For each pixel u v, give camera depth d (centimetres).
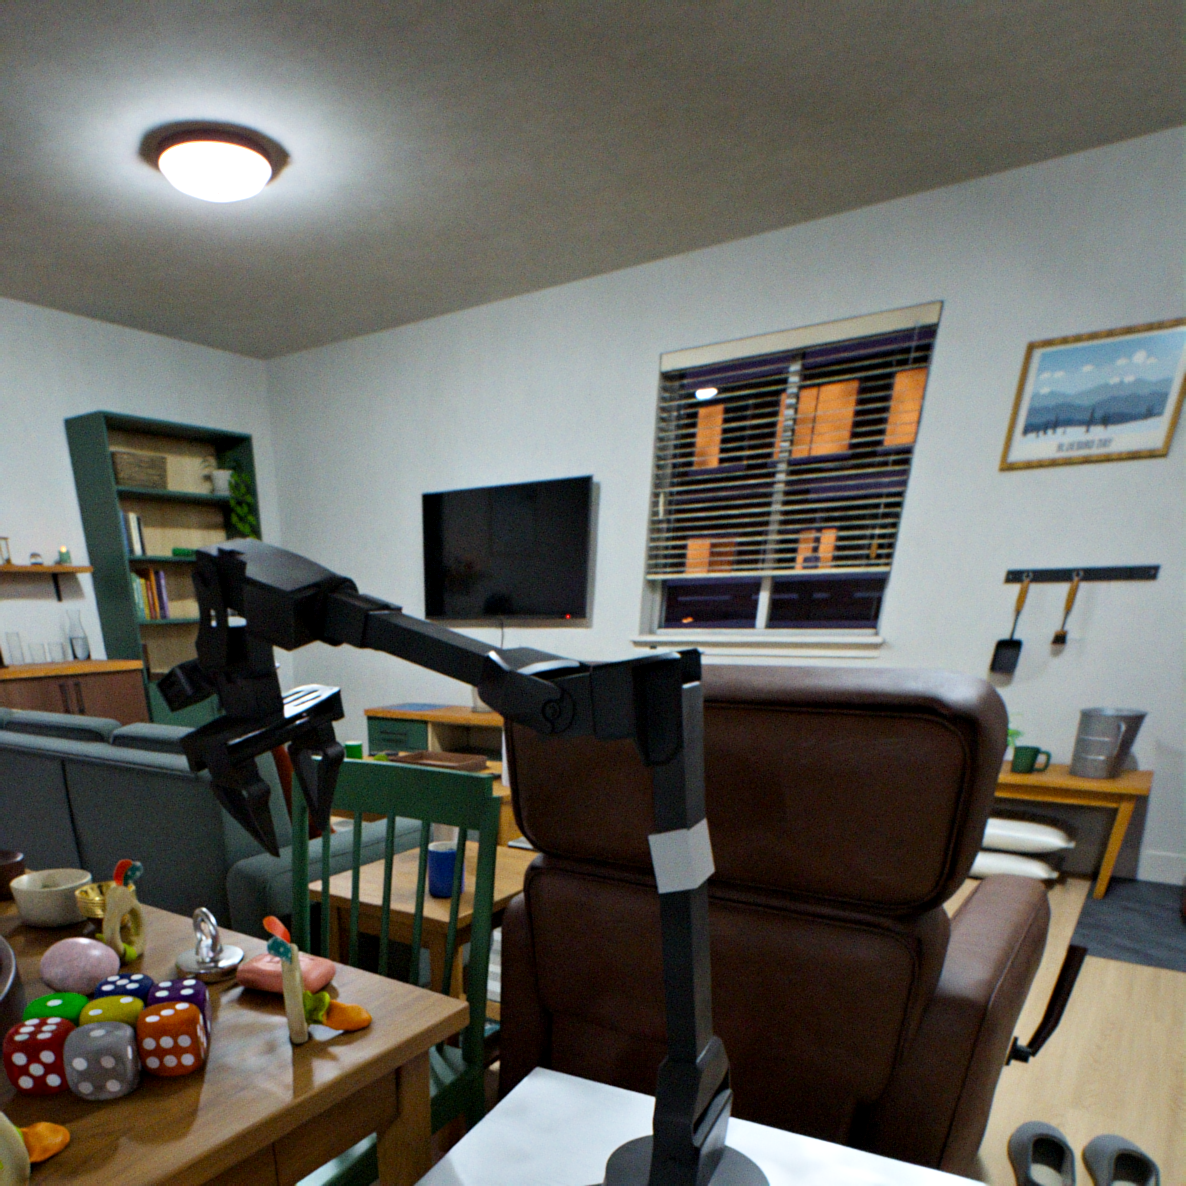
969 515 353.1
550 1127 86.8
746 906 127.9
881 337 354.0
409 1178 90.9
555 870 146.2
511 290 421.1
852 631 404.5
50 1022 71.2
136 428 469.1
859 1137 139.3
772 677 112.8
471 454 474.0
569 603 464.0
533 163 299.2
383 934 138.4
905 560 371.9
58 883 113.2
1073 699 354.4
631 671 48.1
